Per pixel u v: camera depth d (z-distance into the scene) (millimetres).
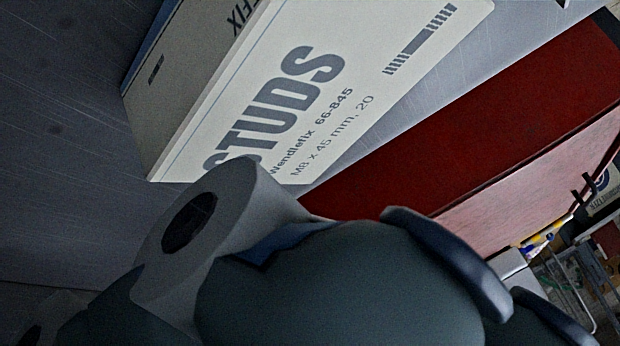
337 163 334
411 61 165
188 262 50
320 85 153
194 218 57
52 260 273
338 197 585
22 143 179
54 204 226
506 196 604
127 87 172
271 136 168
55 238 253
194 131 145
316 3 120
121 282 57
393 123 317
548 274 4074
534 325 51
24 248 246
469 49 274
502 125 524
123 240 292
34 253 256
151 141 156
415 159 556
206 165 166
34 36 140
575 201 1052
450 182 531
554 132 498
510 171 510
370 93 172
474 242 859
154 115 155
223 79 130
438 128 555
